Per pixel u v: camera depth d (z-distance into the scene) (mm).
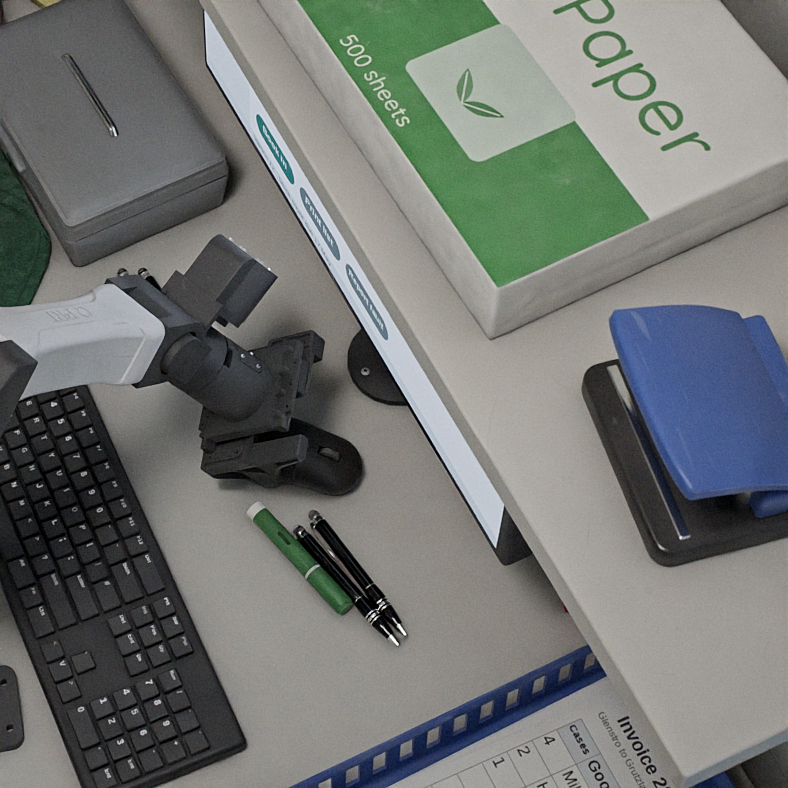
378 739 1697
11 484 1808
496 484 1094
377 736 1698
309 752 1692
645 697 1014
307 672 1730
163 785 1680
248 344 1906
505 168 1125
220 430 1736
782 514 1048
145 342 1559
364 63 1167
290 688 1723
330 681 1725
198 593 1771
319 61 1198
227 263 1648
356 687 1722
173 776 1674
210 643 1746
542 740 1663
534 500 1073
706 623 1034
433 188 1119
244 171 2013
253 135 1819
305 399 1872
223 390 1694
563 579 1050
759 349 1075
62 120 1947
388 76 1162
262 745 1696
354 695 1718
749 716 1007
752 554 1054
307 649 1741
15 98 1963
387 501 1815
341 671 1730
